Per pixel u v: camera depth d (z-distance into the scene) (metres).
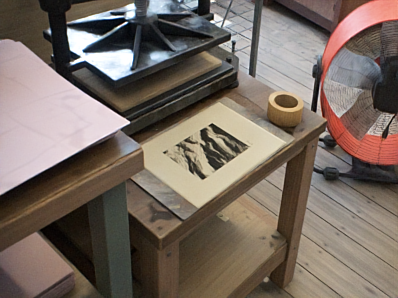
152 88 1.436
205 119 1.505
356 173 2.506
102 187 0.919
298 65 3.367
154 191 1.246
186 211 1.208
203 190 1.270
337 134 2.474
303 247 2.141
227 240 1.745
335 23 3.593
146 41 1.445
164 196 1.237
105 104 1.370
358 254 2.151
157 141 1.396
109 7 1.759
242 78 1.729
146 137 1.415
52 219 0.856
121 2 1.790
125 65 1.330
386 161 2.471
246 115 1.550
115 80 1.271
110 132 0.932
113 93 1.391
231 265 1.665
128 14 1.448
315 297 1.953
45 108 0.962
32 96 0.986
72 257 1.663
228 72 1.611
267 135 1.484
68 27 1.449
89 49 1.363
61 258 1.155
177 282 1.310
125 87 1.422
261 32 3.677
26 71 1.051
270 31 3.709
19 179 0.810
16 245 1.166
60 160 0.857
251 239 1.763
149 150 1.362
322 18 3.676
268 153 1.419
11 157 0.847
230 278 1.624
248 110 1.572
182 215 1.197
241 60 3.319
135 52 1.354
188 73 1.524
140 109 1.373
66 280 1.130
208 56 1.620
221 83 1.588
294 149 1.501
